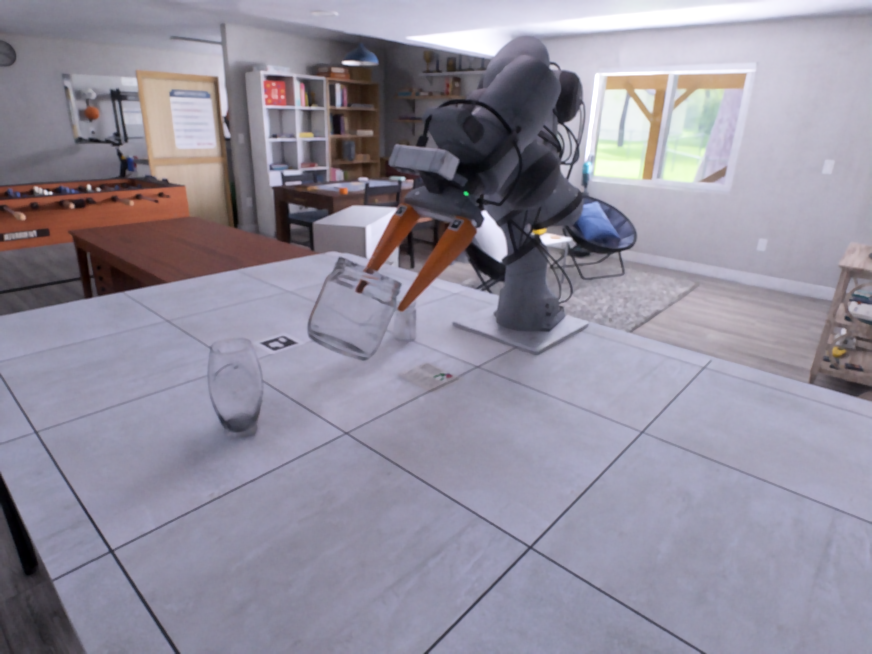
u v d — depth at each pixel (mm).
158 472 815
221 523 717
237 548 676
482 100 647
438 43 4789
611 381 1159
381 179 5754
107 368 1145
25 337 1288
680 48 4848
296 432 934
